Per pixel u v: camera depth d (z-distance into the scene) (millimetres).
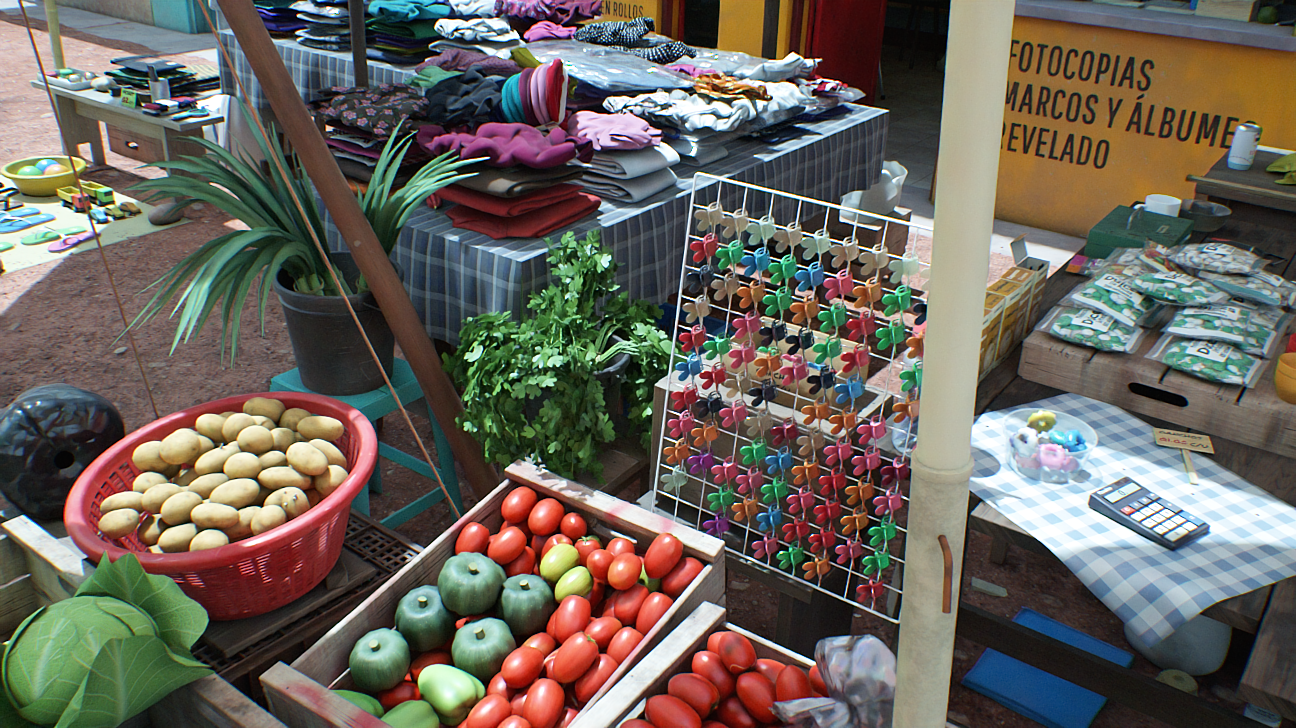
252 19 2035
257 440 1997
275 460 2003
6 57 7381
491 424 2122
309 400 2211
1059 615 2635
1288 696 1385
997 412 2016
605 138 2798
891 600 2034
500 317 2345
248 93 4612
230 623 2009
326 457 2015
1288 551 1663
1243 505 1771
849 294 4252
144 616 1686
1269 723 2184
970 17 560
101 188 4872
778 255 4157
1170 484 1819
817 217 3801
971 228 603
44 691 1555
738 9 5611
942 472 666
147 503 1909
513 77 2900
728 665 1704
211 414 2085
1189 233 2759
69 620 1596
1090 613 2646
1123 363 2043
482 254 2530
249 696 1978
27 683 1559
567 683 1814
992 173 594
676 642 1765
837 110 3798
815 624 2146
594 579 1962
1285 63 4343
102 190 4848
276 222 2324
